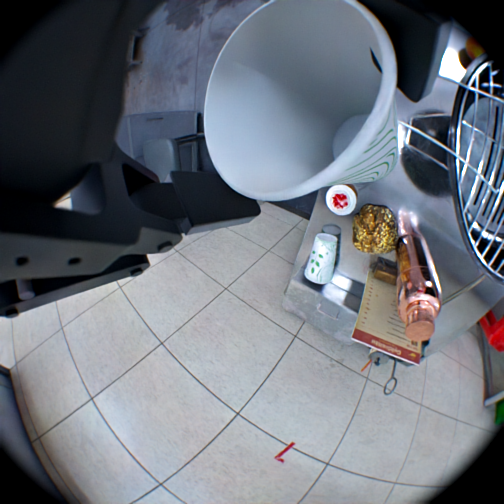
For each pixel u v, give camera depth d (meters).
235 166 0.074
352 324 0.417
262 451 0.267
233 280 0.699
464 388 0.240
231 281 0.695
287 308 0.562
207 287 0.661
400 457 0.162
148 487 0.139
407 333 0.164
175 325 0.529
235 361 0.464
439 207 0.216
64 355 0.347
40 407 0.178
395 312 0.272
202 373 0.425
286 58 0.053
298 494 0.155
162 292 0.618
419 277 0.184
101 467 0.137
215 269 0.734
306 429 0.310
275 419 0.337
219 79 0.060
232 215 0.064
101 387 0.322
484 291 0.167
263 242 0.900
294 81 0.069
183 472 0.200
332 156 0.120
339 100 0.081
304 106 0.086
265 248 0.867
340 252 0.424
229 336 0.524
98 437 0.206
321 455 0.244
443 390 0.286
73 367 0.332
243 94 0.070
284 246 0.892
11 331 0.295
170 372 0.412
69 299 0.507
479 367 0.269
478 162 0.078
